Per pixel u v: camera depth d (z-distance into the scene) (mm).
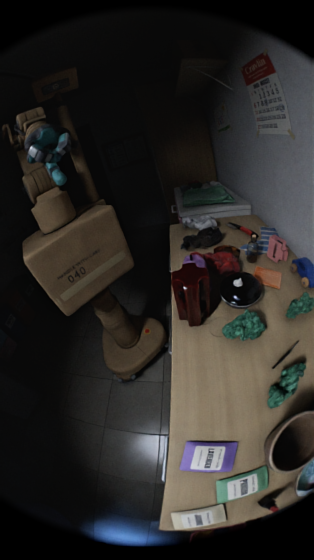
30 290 1948
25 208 2281
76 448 693
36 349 1502
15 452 527
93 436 782
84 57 512
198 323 403
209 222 731
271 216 652
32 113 201
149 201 2587
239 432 194
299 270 411
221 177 1279
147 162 2166
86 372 1224
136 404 958
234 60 215
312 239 387
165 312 1541
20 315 1704
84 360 1321
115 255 637
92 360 1309
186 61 309
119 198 2578
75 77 265
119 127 1799
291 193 441
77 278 560
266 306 393
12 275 2003
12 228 2002
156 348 1032
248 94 350
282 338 311
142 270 2114
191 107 949
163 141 1209
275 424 174
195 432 223
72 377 1200
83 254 546
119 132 1854
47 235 509
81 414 929
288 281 425
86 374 1209
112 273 657
